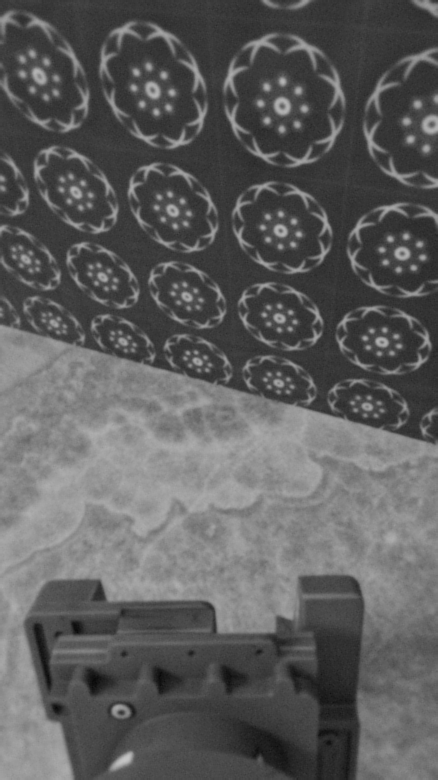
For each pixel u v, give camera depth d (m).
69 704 0.158
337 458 0.467
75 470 0.472
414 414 0.451
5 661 0.377
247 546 0.421
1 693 0.365
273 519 0.435
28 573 0.416
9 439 0.497
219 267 0.407
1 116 0.375
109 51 0.311
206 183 0.354
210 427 0.494
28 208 0.436
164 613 0.168
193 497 0.450
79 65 0.324
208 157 0.339
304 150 0.312
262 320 0.433
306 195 0.334
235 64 0.290
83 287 0.488
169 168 0.356
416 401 0.438
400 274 0.352
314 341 0.429
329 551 0.416
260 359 0.471
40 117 0.364
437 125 0.276
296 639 0.164
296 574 0.406
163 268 0.430
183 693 0.158
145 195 0.381
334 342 0.422
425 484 0.448
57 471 0.473
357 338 0.409
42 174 0.402
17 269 0.504
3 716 0.356
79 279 0.481
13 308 0.559
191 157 0.344
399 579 0.400
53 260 0.474
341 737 0.192
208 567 0.412
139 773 0.082
